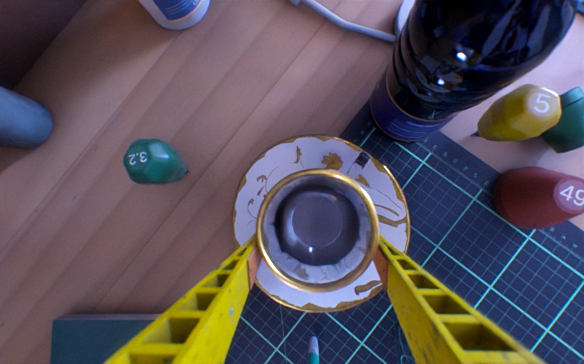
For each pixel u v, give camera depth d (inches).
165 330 2.93
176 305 3.18
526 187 7.33
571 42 8.68
